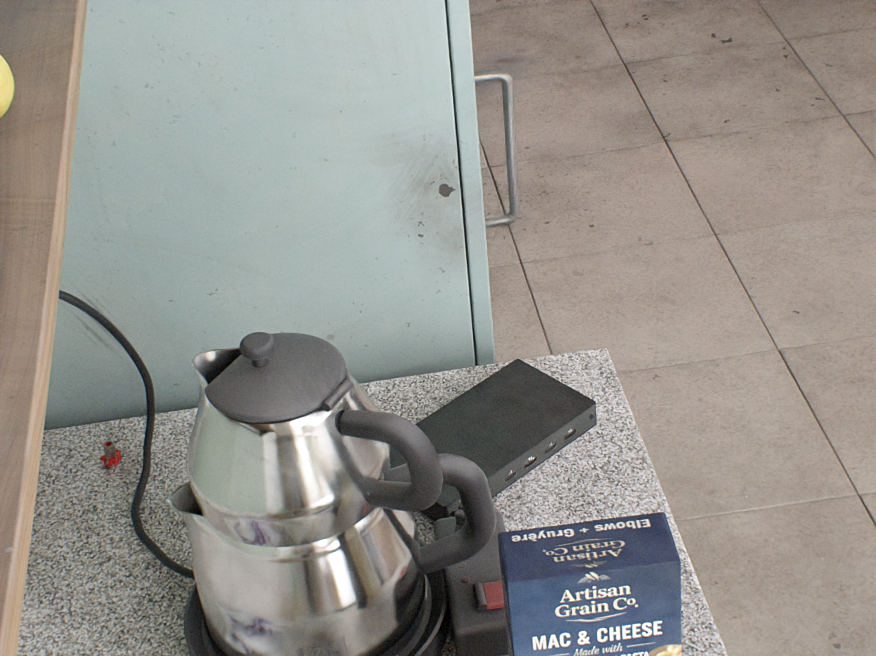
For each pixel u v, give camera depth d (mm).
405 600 1103
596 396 1374
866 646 2262
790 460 2594
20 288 818
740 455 2613
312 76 1270
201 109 1273
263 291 1386
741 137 3475
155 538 1270
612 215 3257
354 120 1298
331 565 1049
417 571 1118
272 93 1274
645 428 2689
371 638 1087
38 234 861
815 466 2578
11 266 836
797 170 3341
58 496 1322
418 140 1318
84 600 1220
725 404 2725
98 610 1210
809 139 3442
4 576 643
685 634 1142
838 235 3127
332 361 1032
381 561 1071
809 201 3238
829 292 2972
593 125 3576
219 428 1014
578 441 1326
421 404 1384
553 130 3573
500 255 3168
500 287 3073
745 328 2900
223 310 1392
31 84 1012
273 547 1039
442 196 1354
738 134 3487
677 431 2676
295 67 1263
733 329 2900
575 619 930
